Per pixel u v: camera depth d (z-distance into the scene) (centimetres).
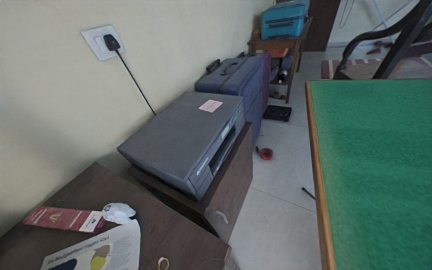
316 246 79.7
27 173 41.9
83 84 48.4
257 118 125.7
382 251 25.2
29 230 37.2
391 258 24.4
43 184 45.3
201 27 91.8
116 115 59.4
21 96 38.2
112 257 29.4
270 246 83.3
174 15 72.9
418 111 45.8
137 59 61.9
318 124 49.6
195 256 27.1
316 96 61.4
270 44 146.9
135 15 57.6
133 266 27.6
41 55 39.6
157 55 69.5
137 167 57.0
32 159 42.2
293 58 145.0
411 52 89.4
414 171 33.5
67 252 31.6
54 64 41.9
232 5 117.7
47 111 42.7
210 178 50.0
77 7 43.5
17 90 37.4
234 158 59.2
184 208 54.8
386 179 33.3
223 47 119.5
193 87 97.5
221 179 52.1
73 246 32.1
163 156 43.7
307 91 65.6
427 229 26.2
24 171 41.4
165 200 68.9
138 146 49.3
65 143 47.7
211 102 62.1
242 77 83.2
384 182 33.0
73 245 32.2
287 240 83.8
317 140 44.9
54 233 35.4
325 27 258.3
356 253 25.6
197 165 40.7
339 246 26.7
